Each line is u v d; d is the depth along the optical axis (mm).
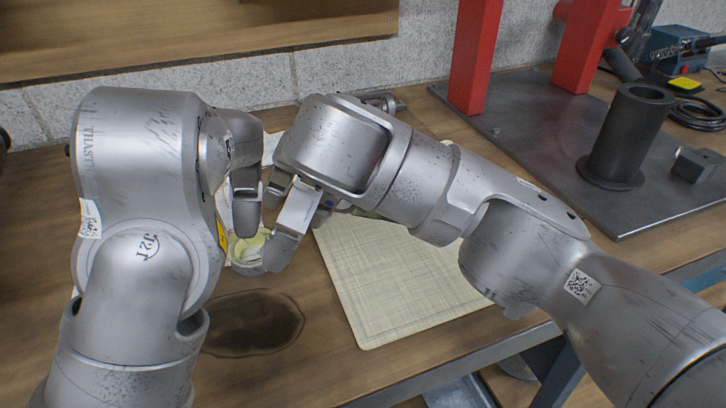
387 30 770
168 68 682
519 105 768
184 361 172
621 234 482
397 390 357
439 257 463
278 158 356
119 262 148
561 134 678
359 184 230
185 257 157
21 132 657
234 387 347
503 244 228
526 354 874
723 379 139
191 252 161
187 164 151
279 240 332
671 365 151
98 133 141
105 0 578
